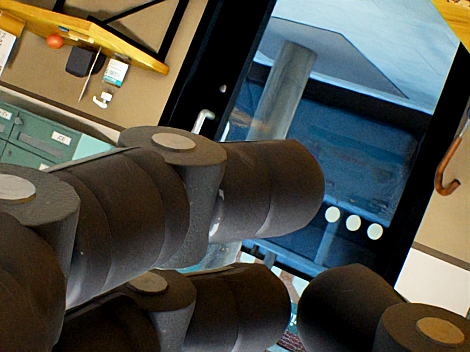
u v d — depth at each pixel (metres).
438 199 2.343
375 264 2.567
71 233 0.093
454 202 2.312
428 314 0.132
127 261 0.104
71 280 0.098
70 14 3.406
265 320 0.137
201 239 0.121
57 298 0.085
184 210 0.113
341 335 0.135
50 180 0.099
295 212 0.129
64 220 0.091
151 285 0.129
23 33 3.553
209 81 3.078
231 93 3.029
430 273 2.311
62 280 0.088
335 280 0.142
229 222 0.122
